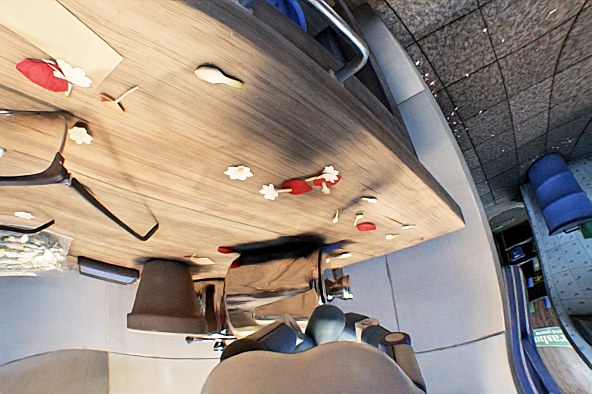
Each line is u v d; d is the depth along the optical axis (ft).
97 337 1.245
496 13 2.120
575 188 4.363
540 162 5.110
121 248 0.925
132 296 1.596
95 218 0.671
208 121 0.409
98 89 0.300
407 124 1.578
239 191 0.618
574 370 8.080
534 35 2.326
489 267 1.046
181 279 1.053
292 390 0.189
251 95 0.373
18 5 0.196
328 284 0.865
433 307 1.183
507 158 5.102
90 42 0.228
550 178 4.791
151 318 0.865
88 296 1.326
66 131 0.297
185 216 0.713
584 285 4.575
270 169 0.550
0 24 0.210
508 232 11.593
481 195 6.826
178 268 1.074
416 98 1.573
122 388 1.197
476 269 1.090
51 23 0.205
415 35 2.580
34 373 0.982
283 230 0.866
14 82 0.256
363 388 0.186
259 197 0.653
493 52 2.641
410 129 1.554
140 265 1.158
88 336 1.198
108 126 0.373
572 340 4.517
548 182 4.856
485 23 2.265
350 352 0.226
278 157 0.516
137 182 0.535
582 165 5.134
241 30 0.293
